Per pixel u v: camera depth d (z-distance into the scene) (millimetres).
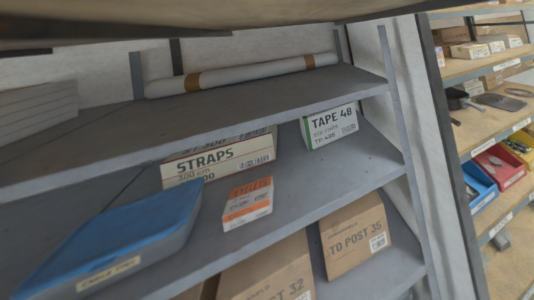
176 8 179
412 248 520
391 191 792
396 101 512
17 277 334
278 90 559
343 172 496
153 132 370
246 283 396
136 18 211
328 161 543
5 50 487
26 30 139
